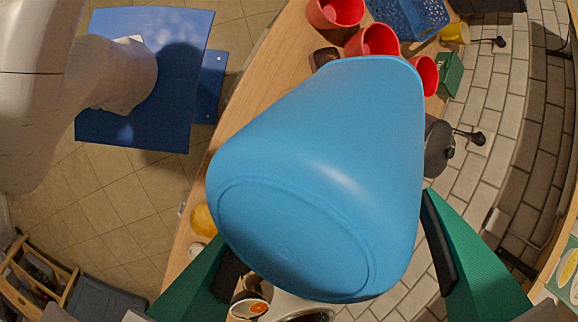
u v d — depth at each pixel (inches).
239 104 16.53
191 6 38.23
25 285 17.95
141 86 13.49
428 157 13.29
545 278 4.15
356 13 13.94
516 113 14.32
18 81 1.99
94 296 40.43
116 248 49.11
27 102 2.65
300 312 17.32
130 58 10.48
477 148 18.25
